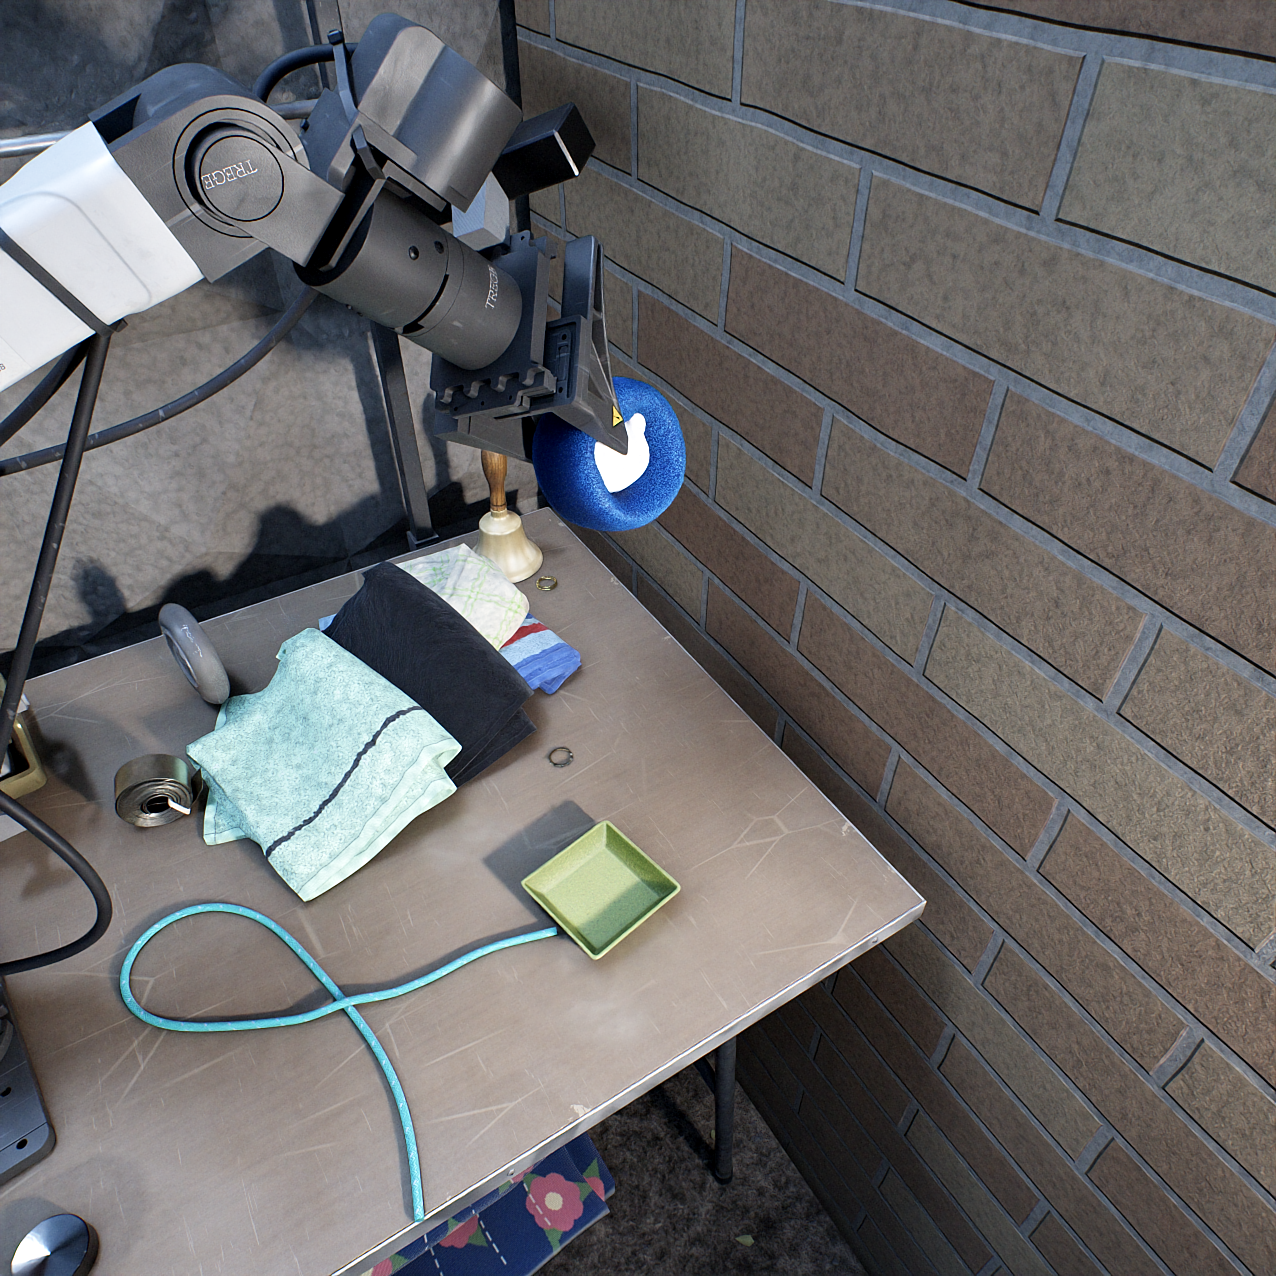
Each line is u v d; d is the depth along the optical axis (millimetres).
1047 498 518
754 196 639
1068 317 468
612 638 927
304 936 685
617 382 578
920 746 697
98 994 651
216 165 364
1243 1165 569
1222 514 436
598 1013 642
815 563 730
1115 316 447
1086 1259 749
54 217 357
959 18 462
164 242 376
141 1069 613
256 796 748
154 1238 542
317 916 697
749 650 869
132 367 867
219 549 987
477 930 689
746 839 750
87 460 882
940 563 610
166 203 368
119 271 378
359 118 393
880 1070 944
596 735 832
